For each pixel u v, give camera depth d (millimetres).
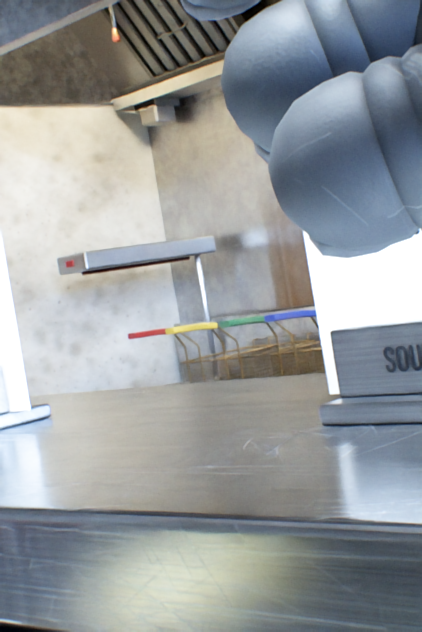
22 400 612
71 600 341
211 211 4134
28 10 2928
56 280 3943
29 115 3936
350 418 413
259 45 103
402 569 252
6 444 539
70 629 343
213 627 298
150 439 469
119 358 4104
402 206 89
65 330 3948
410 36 101
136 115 4284
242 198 4019
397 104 87
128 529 317
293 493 307
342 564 264
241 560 287
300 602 275
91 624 335
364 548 259
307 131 89
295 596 276
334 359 432
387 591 256
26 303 3845
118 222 4167
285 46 102
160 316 4263
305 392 547
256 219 3986
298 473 335
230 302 4125
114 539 322
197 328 3304
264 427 447
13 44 3019
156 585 312
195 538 298
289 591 277
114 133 4198
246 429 450
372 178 87
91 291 4046
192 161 4169
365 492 292
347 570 263
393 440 365
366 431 394
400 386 410
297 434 414
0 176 3825
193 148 4157
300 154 89
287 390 569
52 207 3964
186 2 117
